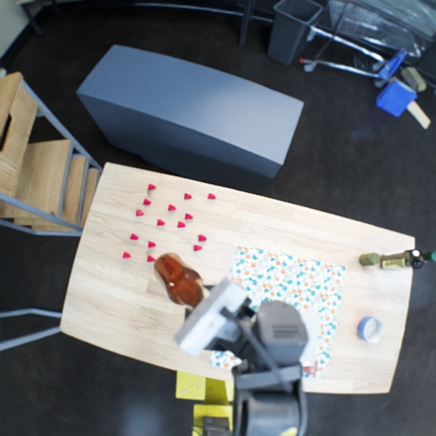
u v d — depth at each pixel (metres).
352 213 1.675
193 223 0.797
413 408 1.357
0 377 1.279
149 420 1.316
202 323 0.247
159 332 0.720
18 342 0.744
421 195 1.744
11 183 0.764
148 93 0.995
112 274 0.750
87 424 1.272
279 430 0.208
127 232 0.781
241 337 0.316
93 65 1.874
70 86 1.818
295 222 0.812
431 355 1.459
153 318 0.728
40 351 1.366
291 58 1.843
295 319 0.276
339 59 2.012
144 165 1.681
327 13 1.829
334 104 1.876
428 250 1.645
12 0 1.531
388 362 0.718
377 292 0.772
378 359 0.720
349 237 0.810
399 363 1.448
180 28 2.002
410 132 1.878
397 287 0.778
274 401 0.231
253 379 0.240
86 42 1.946
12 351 1.341
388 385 0.698
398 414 1.350
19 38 1.926
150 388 1.369
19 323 1.395
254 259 0.780
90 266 0.751
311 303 0.757
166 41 1.955
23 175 1.140
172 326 0.726
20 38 1.940
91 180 1.576
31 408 1.252
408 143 1.848
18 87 0.724
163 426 1.312
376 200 1.708
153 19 2.030
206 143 1.033
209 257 0.776
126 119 1.091
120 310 0.728
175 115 0.974
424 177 1.784
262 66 1.924
